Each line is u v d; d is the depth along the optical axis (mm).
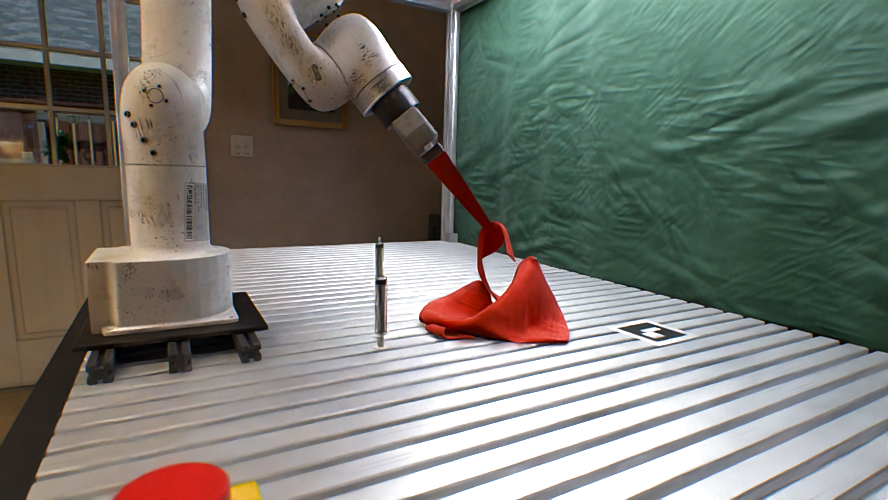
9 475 320
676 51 847
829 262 671
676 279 877
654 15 882
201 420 394
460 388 475
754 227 748
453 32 1423
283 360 526
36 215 2343
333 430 386
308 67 555
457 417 414
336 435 383
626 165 953
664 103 875
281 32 539
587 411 432
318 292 827
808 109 681
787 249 715
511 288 630
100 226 2475
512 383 486
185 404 420
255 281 894
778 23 705
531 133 1196
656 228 907
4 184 2264
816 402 464
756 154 741
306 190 2951
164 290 525
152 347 550
